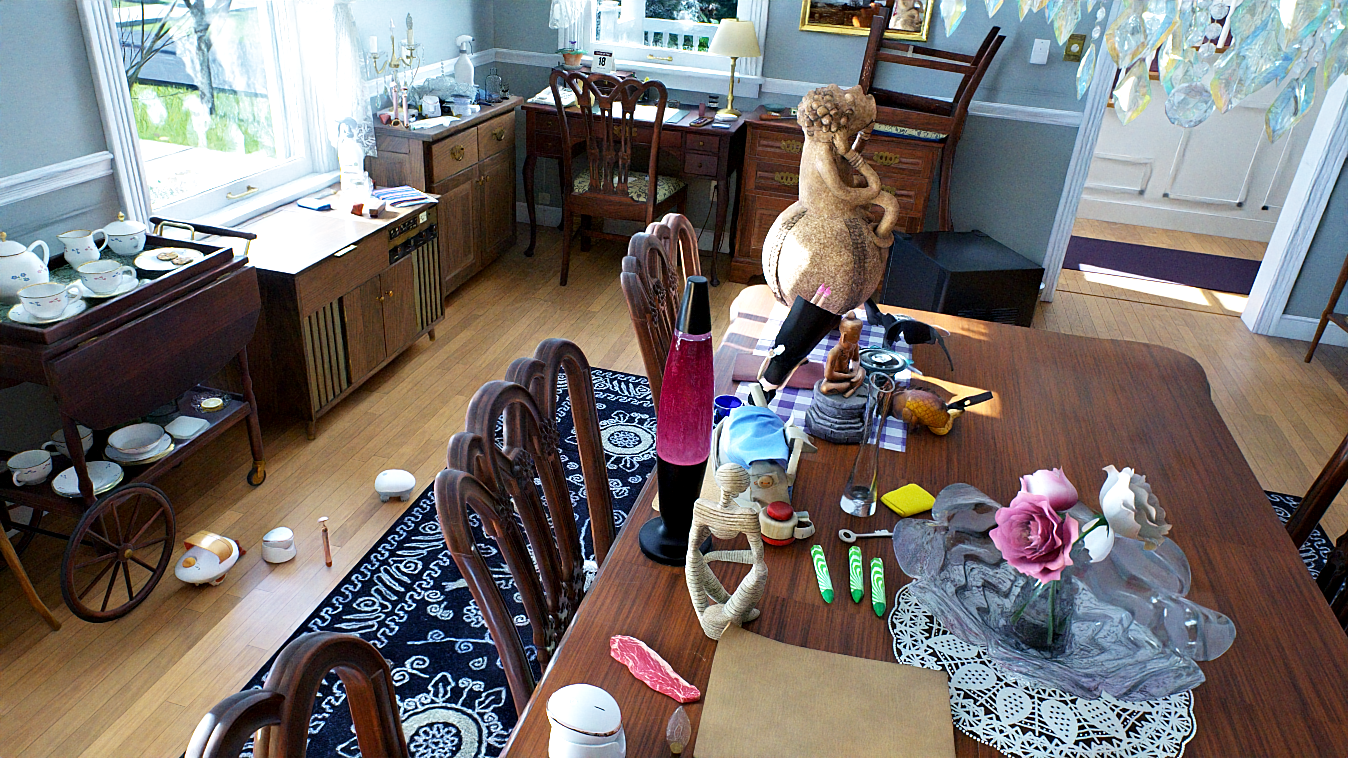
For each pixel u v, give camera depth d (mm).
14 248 2061
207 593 2331
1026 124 4276
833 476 1580
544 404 1432
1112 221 5974
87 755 1883
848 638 1225
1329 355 4209
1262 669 1224
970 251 3512
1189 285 4934
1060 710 1134
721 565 1345
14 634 2165
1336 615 1695
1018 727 1105
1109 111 5705
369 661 908
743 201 4359
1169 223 5889
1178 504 1573
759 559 1176
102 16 2462
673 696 1110
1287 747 1106
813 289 2008
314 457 2915
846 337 1631
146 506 2634
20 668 2075
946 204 4019
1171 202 5844
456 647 2214
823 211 1995
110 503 2124
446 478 1111
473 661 2177
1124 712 1140
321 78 3222
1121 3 3958
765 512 1396
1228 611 1327
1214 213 5806
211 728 765
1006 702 1140
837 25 4296
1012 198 4434
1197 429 1822
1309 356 4100
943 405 1701
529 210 4569
